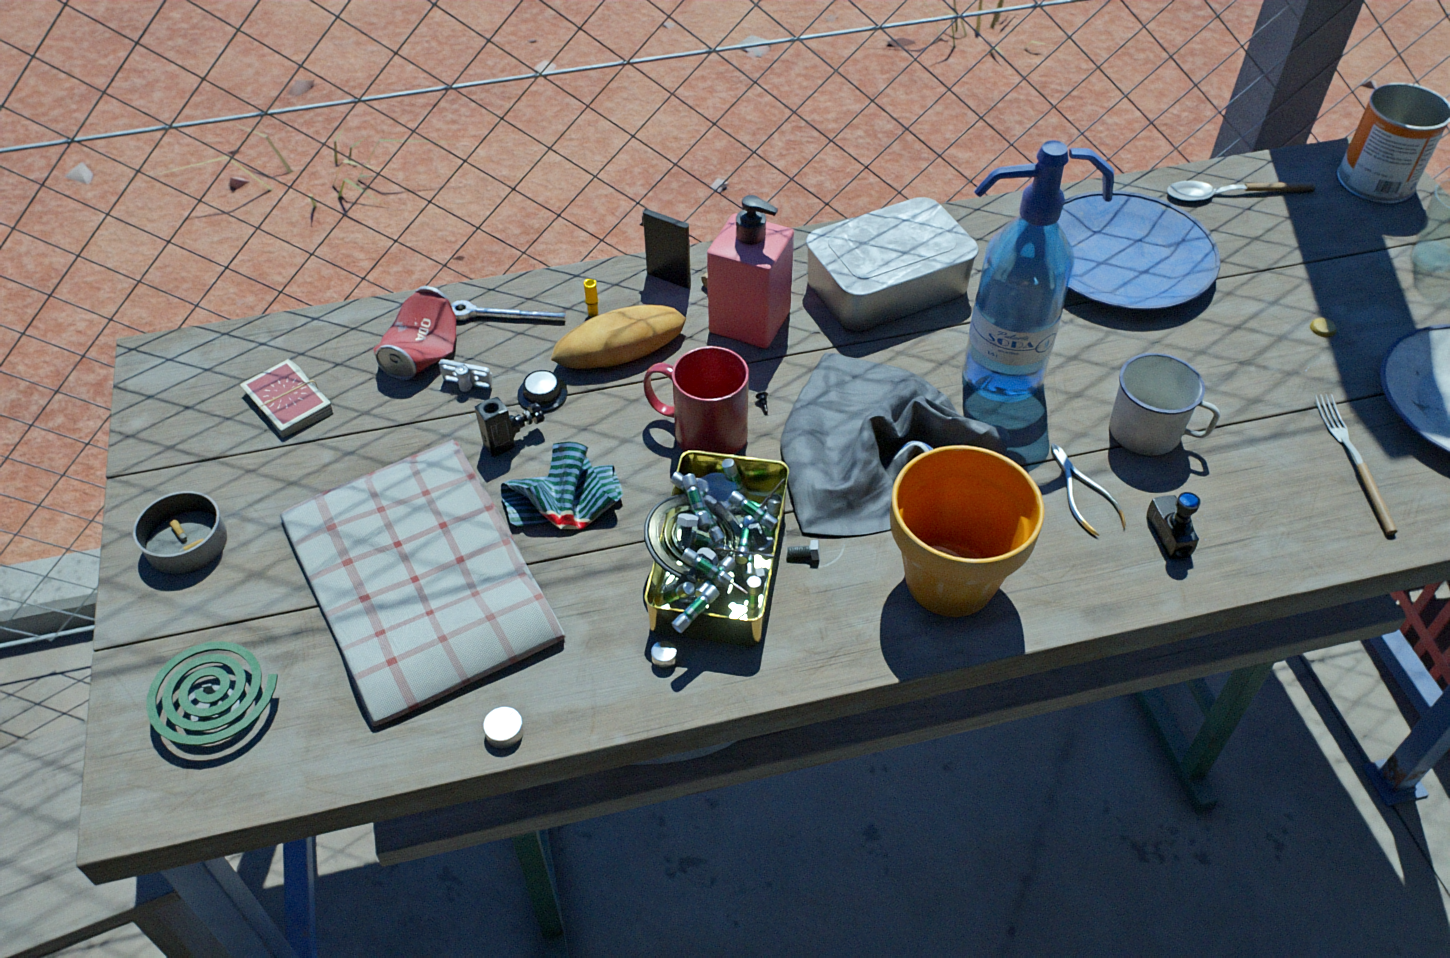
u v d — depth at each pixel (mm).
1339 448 1419
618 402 1464
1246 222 1668
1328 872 1884
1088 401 1464
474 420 1446
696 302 1571
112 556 1325
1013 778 1980
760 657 1246
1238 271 1607
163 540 1333
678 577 1247
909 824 1932
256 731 1195
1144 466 1402
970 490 1276
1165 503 1332
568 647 1254
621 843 1913
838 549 1330
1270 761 1999
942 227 1555
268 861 1895
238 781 1163
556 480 1371
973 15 1619
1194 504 1279
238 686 1199
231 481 1389
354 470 1399
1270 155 1760
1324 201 1696
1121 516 1353
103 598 1291
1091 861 1895
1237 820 1936
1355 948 1813
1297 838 1918
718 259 1440
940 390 1475
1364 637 1658
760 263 1426
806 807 1949
